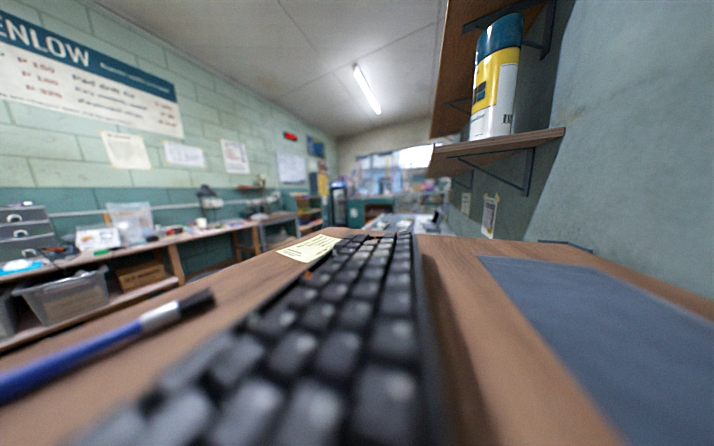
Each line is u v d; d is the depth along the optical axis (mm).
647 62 150
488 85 280
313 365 58
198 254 1743
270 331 69
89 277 824
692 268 121
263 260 215
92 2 1112
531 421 57
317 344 62
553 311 105
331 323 73
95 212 1162
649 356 74
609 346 80
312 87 2260
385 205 4094
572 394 64
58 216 1042
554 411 59
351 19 1386
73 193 1087
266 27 1413
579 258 177
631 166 161
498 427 56
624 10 169
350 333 67
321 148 3796
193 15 1283
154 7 1211
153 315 103
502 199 421
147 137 1385
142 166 1363
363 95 2510
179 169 1582
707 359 71
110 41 1194
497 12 293
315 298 93
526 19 310
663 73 140
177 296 142
